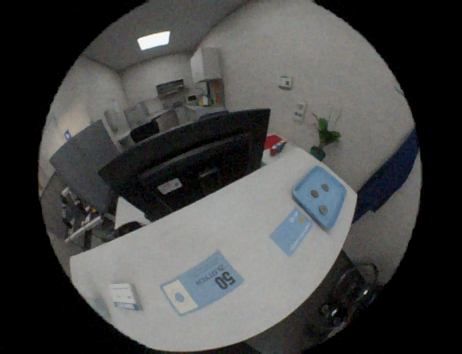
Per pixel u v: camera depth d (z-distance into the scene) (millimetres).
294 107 744
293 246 131
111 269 68
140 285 73
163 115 1611
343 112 390
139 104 1510
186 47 1233
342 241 109
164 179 222
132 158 165
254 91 1028
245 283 100
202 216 180
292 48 365
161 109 2061
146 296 61
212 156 263
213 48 903
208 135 244
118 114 1138
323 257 103
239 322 50
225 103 1693
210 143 246
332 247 109
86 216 321
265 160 756
